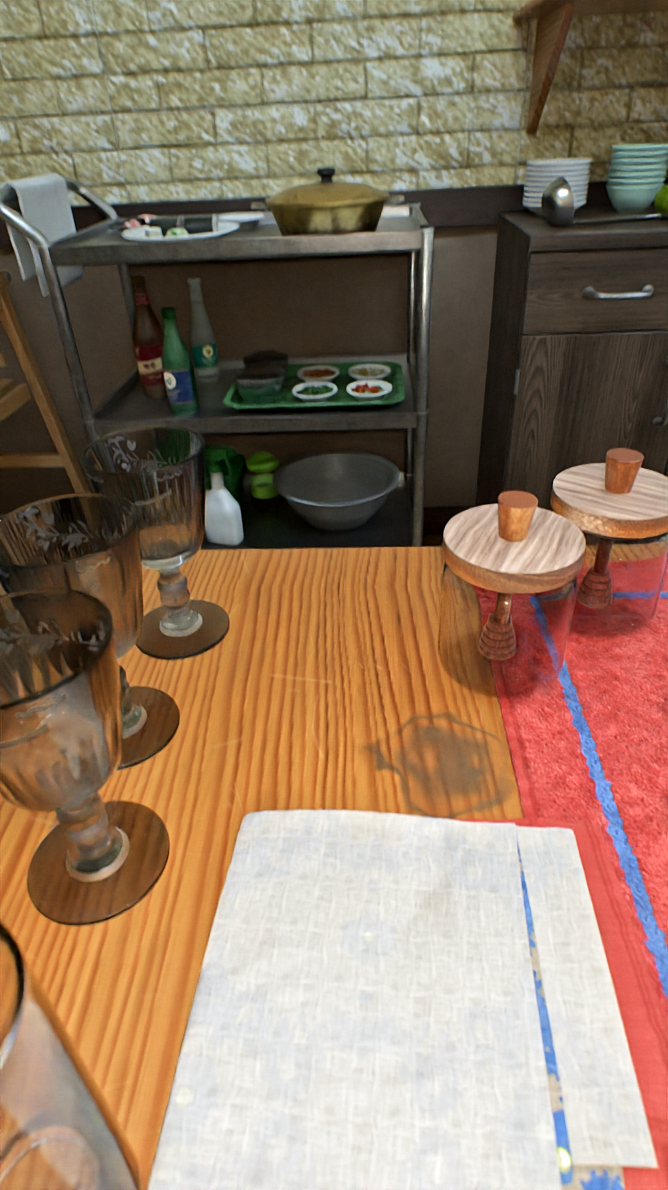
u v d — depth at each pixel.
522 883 0.327
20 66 1.464
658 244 1.241
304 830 0.352
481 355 1.767
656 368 1.373
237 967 0.302
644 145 1.433
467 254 1.634
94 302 1.734
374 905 0.323
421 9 1.382
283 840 0.351
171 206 1.585
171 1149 0.249
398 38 1.409
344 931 0.313
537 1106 0.254
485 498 1.802
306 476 1.813
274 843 0.351
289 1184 0.241
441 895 0.325
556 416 1.439
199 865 0.359
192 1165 0.245
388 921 0.316
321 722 0.440
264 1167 0.244
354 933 0.312
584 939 0.303
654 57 1.409
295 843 0.349
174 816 0.385
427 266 1.225
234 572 0.592
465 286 1.674
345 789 0.395
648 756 0.400
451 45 1.412
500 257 1.555
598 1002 0.281
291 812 0.360
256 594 0.563
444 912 0.318
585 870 0.337
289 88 1.465
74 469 1.871
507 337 1.484
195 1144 0.249
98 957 0.321
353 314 1.723
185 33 1.421
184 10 1.399
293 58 1.436
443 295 1.688
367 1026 0.280
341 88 1.461
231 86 1.467
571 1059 0.266
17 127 1.533
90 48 1.441
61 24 1.420
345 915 0.319
